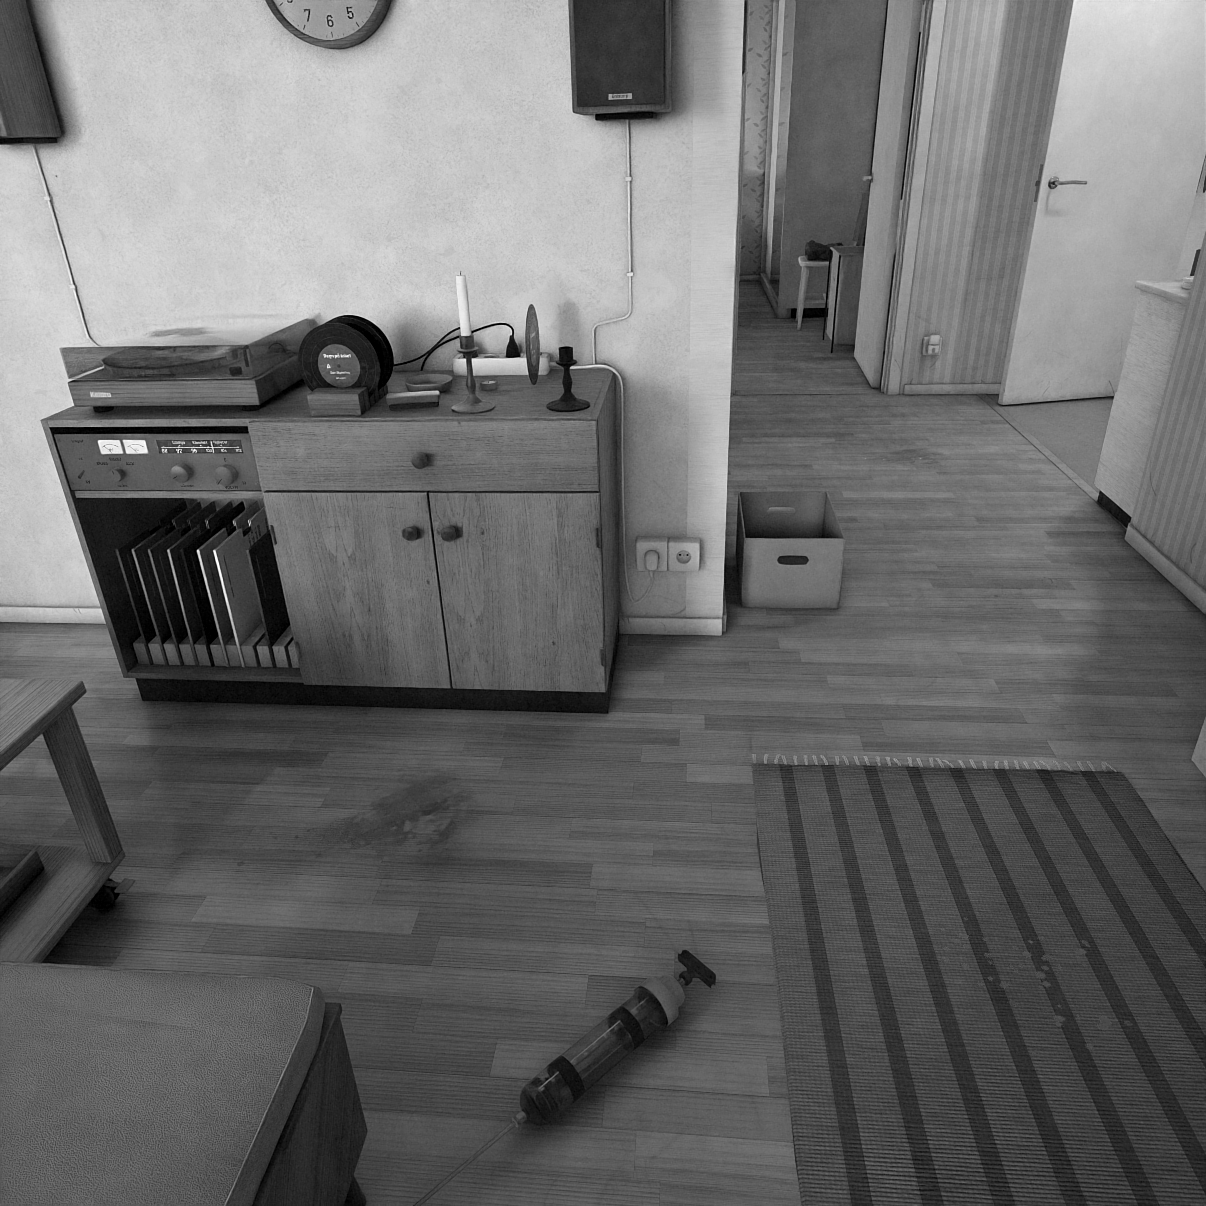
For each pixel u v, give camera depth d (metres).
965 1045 1.340
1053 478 3.490
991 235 4.299
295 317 2.199
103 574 2.102
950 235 4.316
